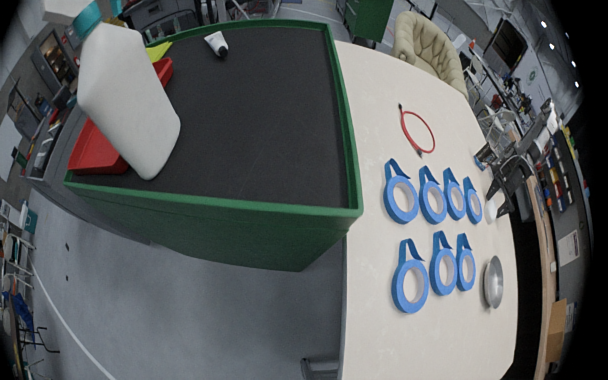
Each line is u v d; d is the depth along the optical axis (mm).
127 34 102
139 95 148
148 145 186
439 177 406
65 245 950
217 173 225
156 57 343
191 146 241
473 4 4882
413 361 244
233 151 238
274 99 275
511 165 308
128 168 229
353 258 331
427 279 290
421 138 454
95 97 93
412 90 547
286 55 328
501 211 318
